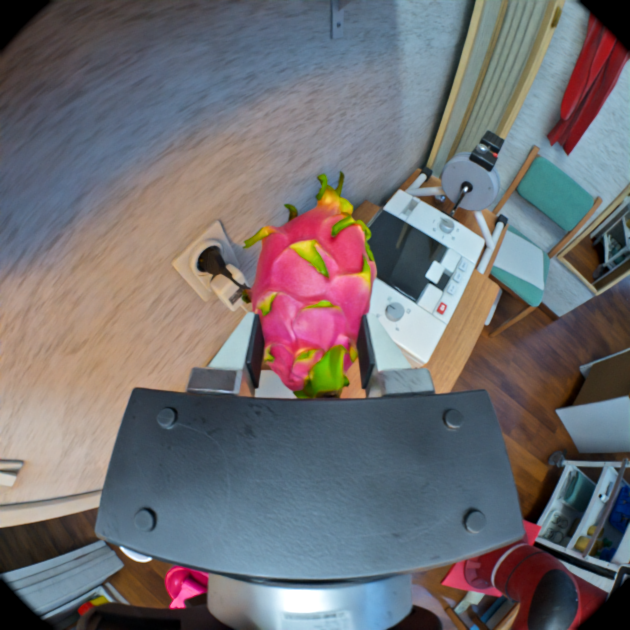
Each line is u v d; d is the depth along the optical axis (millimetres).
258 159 305
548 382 1222
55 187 131
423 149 847
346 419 70
